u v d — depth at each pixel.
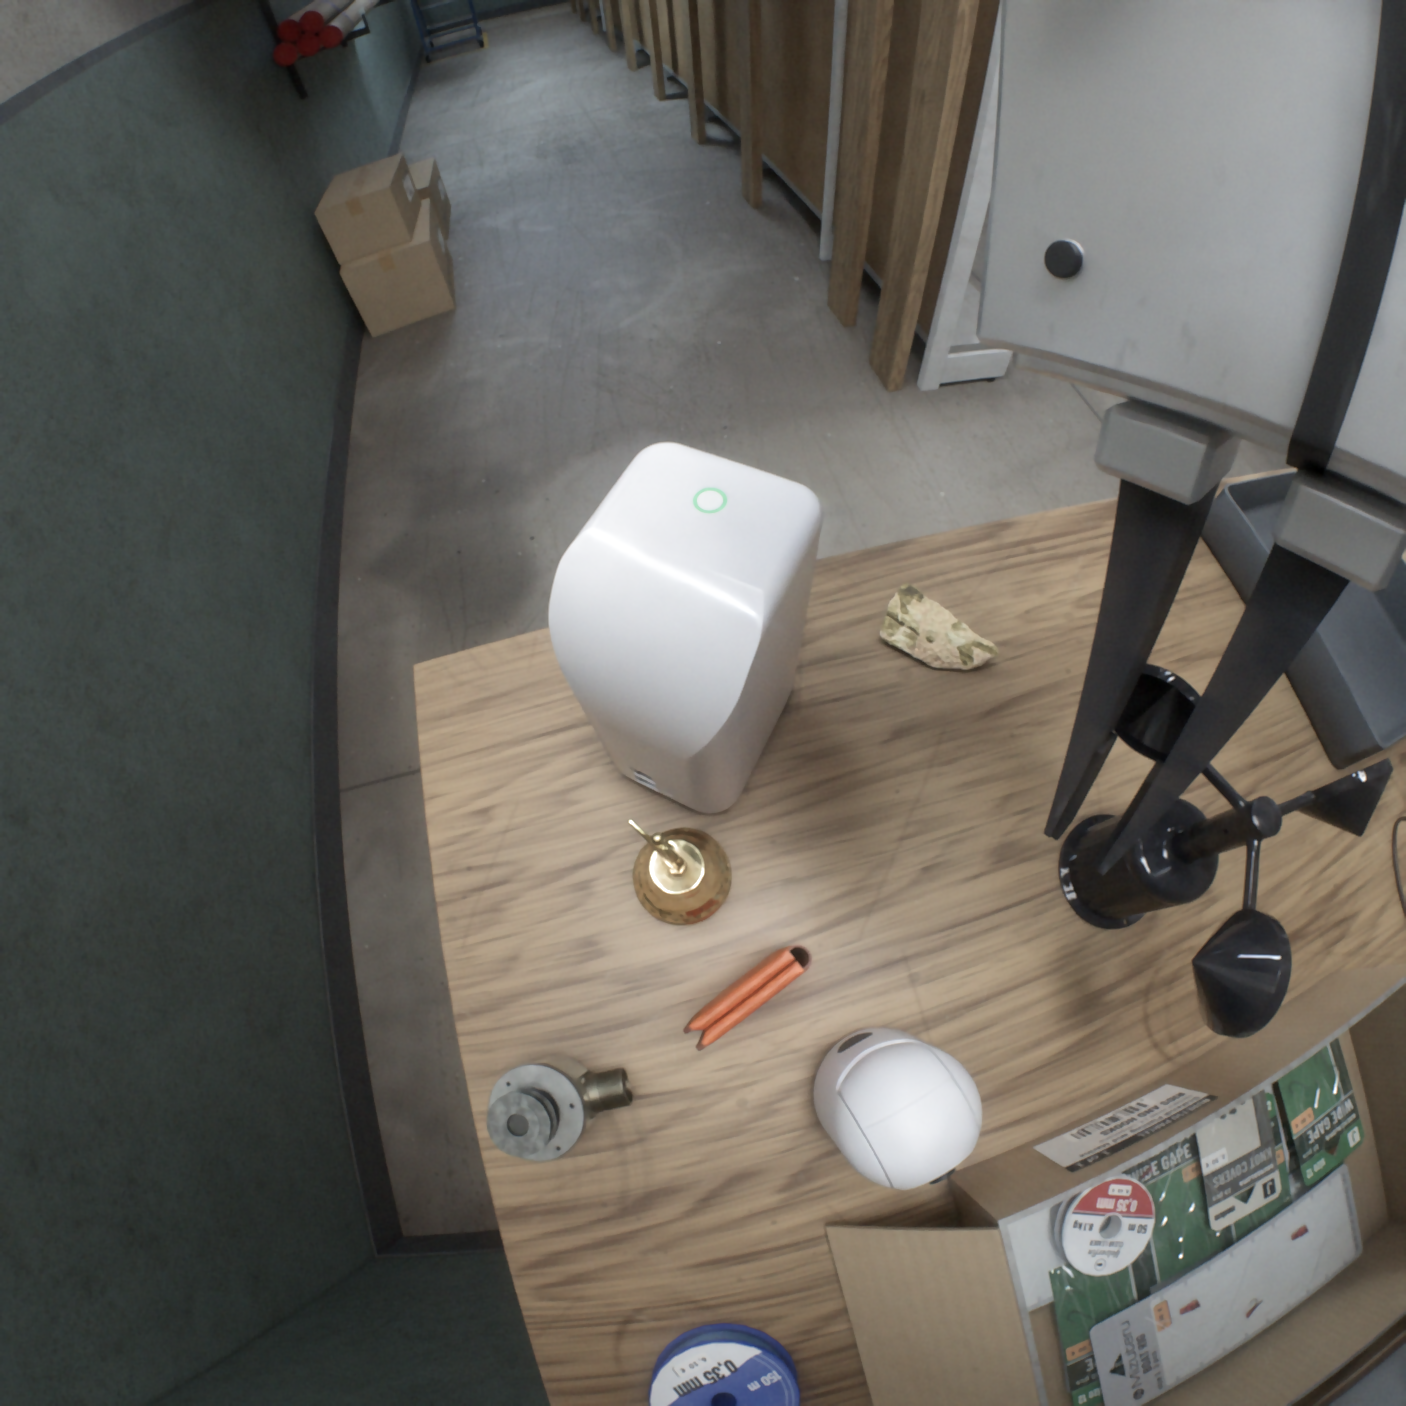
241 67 1.173
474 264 2.216
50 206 0.597
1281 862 0.362
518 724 0.455
